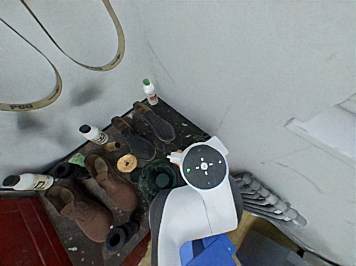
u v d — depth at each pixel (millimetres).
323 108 274
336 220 510
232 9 262
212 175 170
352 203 397
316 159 375
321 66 230
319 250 858
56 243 499
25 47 317
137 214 475
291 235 1013
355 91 223
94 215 437
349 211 429
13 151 434
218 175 169
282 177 558
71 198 473
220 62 368
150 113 580
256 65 306
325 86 246
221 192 178
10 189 479
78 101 488
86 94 493
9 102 355
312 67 240
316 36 210
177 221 193
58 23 332
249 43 283
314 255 969
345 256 667
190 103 659
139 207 485
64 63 389
